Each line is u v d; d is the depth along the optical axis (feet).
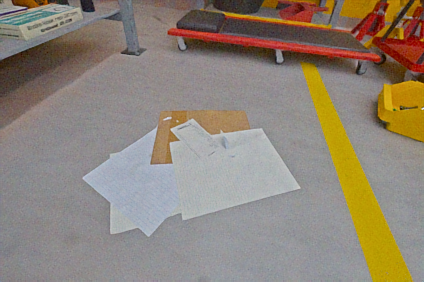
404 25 5.474
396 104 2.754
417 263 1.316
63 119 2.050
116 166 1.671
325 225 1.454
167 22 4.847
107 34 3.926
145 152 1.813
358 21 5.562
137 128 2.041
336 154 1.997
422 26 4.807
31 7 2.425
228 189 1.603
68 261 1.170
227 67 3.270
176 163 1.736
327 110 2.571
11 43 1.825
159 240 1.292
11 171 1.569
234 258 1.251
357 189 1.708
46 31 2.067
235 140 2.009
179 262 1.212
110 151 1.794
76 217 1.355
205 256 1.246
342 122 2.407
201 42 4.025
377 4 4.802
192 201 1.502
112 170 1.640
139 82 2.703
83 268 1.152
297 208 1.535
